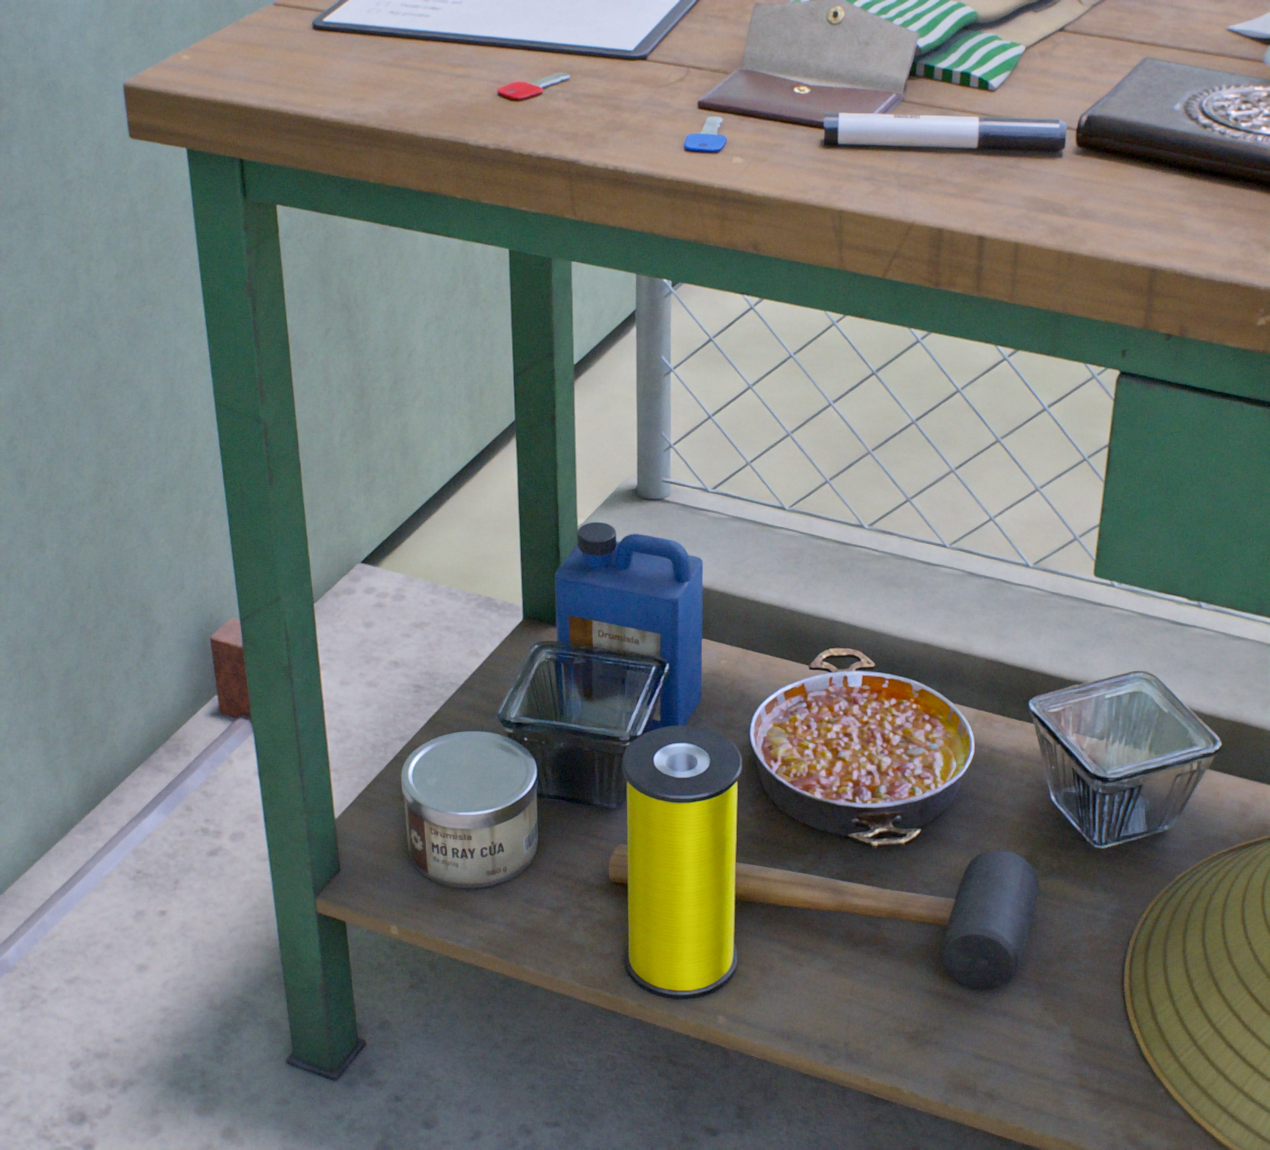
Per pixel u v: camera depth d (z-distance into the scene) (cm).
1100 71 137.1
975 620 195.5
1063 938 166.0
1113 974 162.6
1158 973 159.7
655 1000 160.8
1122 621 195.2
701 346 203.0
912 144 125.8
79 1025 185.3
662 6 146.0
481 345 260.8
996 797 180.3
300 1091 179.0
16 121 177.4
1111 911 168.5
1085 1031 157.7
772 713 184.8
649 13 144.8
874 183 122.0
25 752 197.9
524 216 132.0
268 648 158.9
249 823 207.8
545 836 176.5
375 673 228.2
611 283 290.1
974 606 197.3
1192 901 164.1
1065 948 165.1
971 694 193.8
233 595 223.8
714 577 201.5
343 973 177.6
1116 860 173.5
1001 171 123.5
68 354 190.7
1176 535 123.2
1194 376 118.3
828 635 197.4
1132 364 119.5
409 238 239.7
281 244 217.2
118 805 210.1
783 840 175.9
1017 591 199.3
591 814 178.8
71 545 197.3
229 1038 184.0
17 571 191.0
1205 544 122.6
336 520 239.3
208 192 141.0
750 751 185.7
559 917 168.4
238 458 151.1
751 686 193.5
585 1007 187.1
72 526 196.8
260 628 158.3
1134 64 138.2
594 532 182.7
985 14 140.7
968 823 177.5
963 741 181.5
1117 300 115.0
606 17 144.2
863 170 123.6
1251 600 123.1
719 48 140.6
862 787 176.1
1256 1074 149.0
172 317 203.4
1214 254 114.2
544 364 187.9
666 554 180.6
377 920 168.5
